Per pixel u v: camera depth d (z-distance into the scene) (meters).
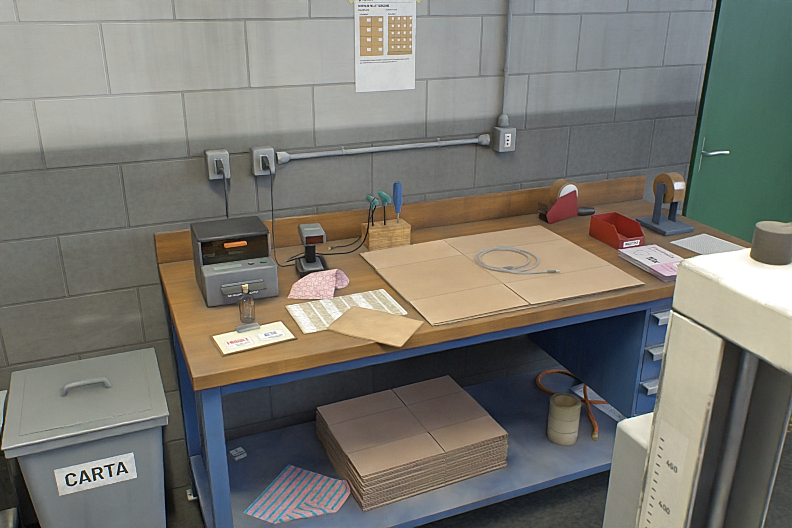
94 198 2.173
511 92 2.599
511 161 2.701
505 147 2.610
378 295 2.073
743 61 3.080
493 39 2.499
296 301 2.040
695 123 2.984
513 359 3.049
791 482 2.694
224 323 1.911
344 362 1.838
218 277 1.972
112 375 2.181
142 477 2.073
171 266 2.270
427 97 2.479
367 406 2.566
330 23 2.264
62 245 2.185
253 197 2.363
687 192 3.121
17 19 1.940
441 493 2.348
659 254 2.327
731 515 0.776
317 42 2.268
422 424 2.468
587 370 2.530
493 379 3.045
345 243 2.472
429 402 2.593
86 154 2.122
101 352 2.347
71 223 2.173
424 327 1.899
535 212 2.785
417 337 1.869
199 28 2.121
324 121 2.366
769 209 3.463
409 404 2.581
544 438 2.628
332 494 2.336
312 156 2.373
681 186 2.547
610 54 2.706
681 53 2.832
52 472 1.956
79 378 2.164
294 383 2.671
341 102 2.366
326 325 1.897
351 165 2.457
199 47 2.139
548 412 2.608
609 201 2.909
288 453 2.534
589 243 2.492
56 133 2.072
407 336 1.844
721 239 2.532
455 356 2.922
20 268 2.161
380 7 2.305
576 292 2.081
